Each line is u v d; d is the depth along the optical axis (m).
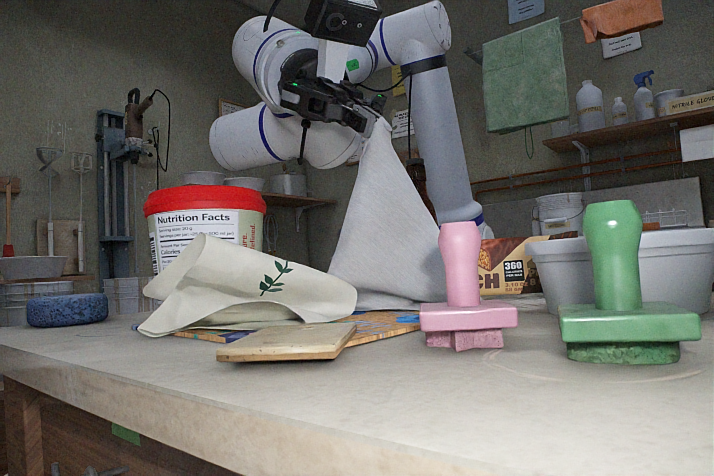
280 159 0.745
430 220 0.381
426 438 0.103
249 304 0.292
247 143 0.731
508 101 1.959
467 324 0.195
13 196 1.976
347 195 3.212
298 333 0.219
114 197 2.310
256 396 0.147
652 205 2.031
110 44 2.377
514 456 0.090
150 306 2.041
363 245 0.365
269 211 3.168
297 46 0.531
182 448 0.157
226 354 0.186
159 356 0.231
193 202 0.384
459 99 2.687
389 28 1.105
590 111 2.018
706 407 0.107
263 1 3.122
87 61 2.277
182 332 0.298
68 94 2.193
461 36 2.682
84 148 2.237
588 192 2.203
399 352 0.207
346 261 0.364
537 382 0.143
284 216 3.275
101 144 2.293
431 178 1.208
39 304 0.406
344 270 0.363
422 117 1.152
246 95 3.092
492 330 0.203
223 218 0.394
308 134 0.676
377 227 0.370
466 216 1.200
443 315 0.196
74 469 0.323
